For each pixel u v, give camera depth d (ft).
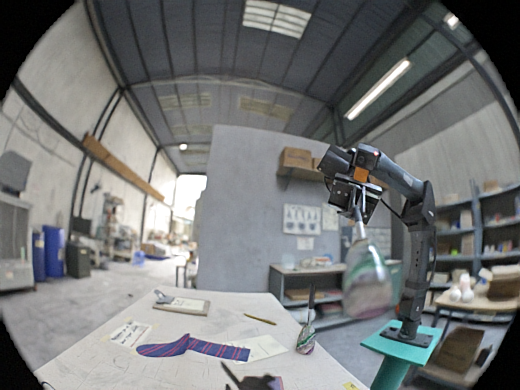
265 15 7.990
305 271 5.965
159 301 1.729
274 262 7.621
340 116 16.205
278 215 7.995
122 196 19.291
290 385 0.693
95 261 9.625
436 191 6.179
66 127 6.835
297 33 9.465
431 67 3.990
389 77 3.438
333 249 8.271
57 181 7.276
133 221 23.068
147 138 23.895
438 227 5.528
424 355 0.545
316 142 9.108
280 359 1.008
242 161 8.084
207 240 7.235
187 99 19.060
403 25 3.833
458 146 4.207
